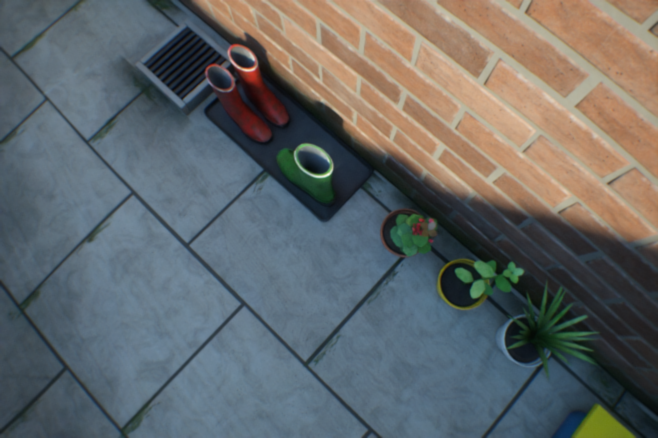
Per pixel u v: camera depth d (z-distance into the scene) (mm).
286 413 1067
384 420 1061
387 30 685
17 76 1313
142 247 1173
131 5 1371
